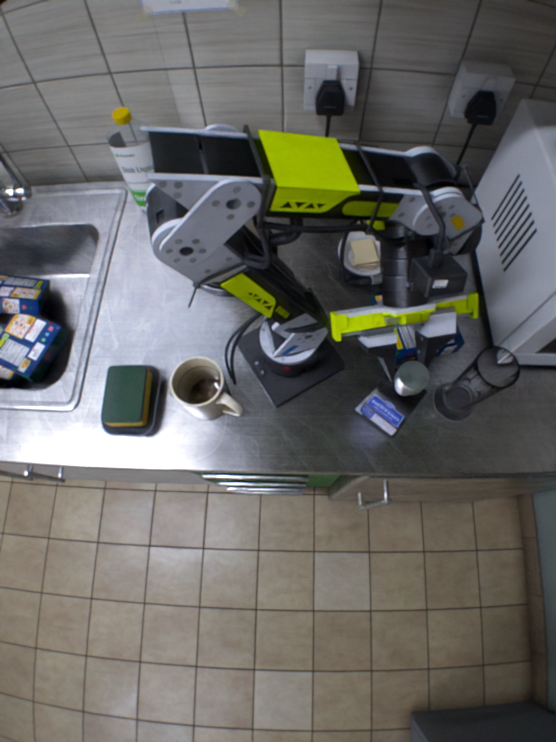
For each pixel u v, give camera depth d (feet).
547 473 2.106
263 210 1.047
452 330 1.627
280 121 2.420
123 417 2.005
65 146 2.558
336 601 4.488
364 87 2.188
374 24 1.848
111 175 2.816
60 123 2.378
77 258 3.010
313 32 1.901
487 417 2.194
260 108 2.335
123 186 2.792
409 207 1.219
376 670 4.223
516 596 4.473
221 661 4.254
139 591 4.511
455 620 4.397
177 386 2.017
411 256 1.464
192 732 3.973
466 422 2.184
